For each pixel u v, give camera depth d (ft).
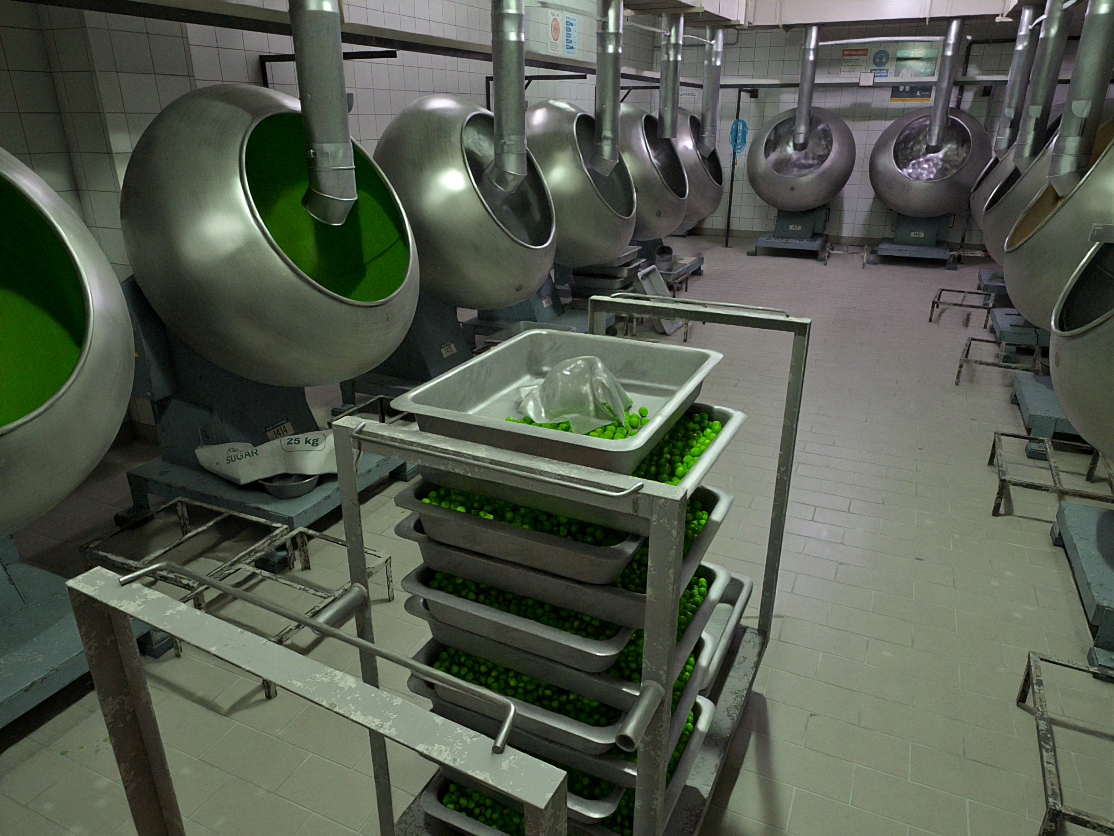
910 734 7.203
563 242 16.633
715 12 20.536
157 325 10.108
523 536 4.063
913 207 28.404
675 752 5.450
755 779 6.710
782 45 33.200
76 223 6.736
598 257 17.208
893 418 14.760
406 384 14.502
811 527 10.833
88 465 6.479
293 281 8.470
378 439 3.925
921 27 30.886
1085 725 7.314
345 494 4.362
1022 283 12.767
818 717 7.405
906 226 30.494
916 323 21.564
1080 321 9.492
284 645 8.398
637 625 4.219
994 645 8.419
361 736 7.168
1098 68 11.931
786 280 27.202
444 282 12.728
